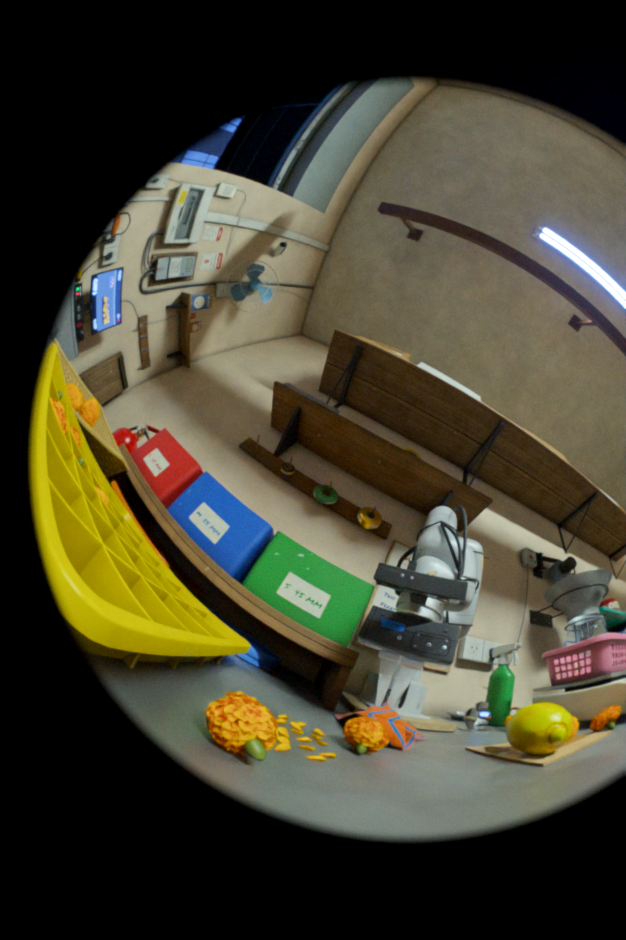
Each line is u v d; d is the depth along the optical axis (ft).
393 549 2.594
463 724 0.905
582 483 3.999
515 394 6.282
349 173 2.743
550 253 3.620
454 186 3.074
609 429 5.719
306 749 0.179
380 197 3.652
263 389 3.773
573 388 5.552
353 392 4.364
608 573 1.945
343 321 6.360
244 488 2.269
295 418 2.821
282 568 1.124
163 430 1.203
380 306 5.856
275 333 5.675
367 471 3.114
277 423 3.111
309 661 1.330
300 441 3.170
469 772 0.180
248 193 1.491
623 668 0.591
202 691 0.170
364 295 5.740
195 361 3.372
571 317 4.470
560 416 6.155
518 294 4.658
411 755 0.294
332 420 2.803
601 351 4.617
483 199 3.170
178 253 1.335
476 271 4.623
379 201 3.750
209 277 2.410
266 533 1.243
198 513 1.033
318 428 2.938
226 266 2.598
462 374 6.439
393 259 4.916
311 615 1.004
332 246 4.877
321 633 0.952
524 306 4.797
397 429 4.569
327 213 3.679
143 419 1.853
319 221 3.740
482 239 3.010
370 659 1.564
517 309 4.911
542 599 2.864
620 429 5.549
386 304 5.784
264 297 3.623
